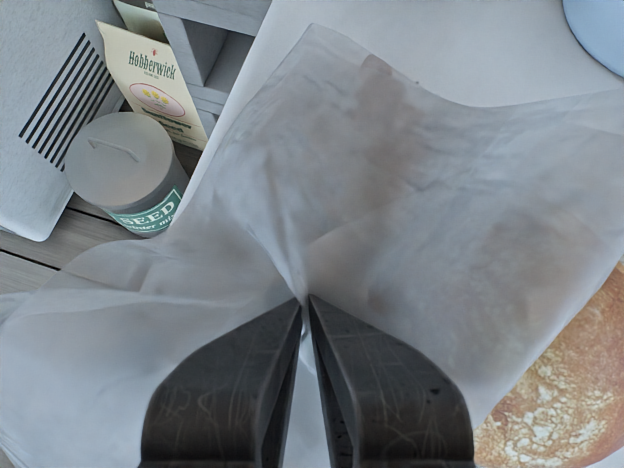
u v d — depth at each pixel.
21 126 0.756
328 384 0.113
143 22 0.855
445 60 0.218
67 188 0.928
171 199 0.844
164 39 0.884
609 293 0.119
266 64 0.215
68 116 0.862
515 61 0.218
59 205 0.920
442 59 0.218
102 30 0.795
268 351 0.089
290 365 0.118
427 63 0.217
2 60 0.679
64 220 0.966
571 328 0.111
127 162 0.758
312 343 0.136
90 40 0.859
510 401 0.113
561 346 0.110
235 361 0.083
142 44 0.785
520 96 0.211
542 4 0.231
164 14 0.483
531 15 0.229
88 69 0.877
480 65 0.217
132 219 0.832
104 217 0.970
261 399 0.069
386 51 0.219
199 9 0.458
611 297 0.118
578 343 0.110
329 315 0.115
